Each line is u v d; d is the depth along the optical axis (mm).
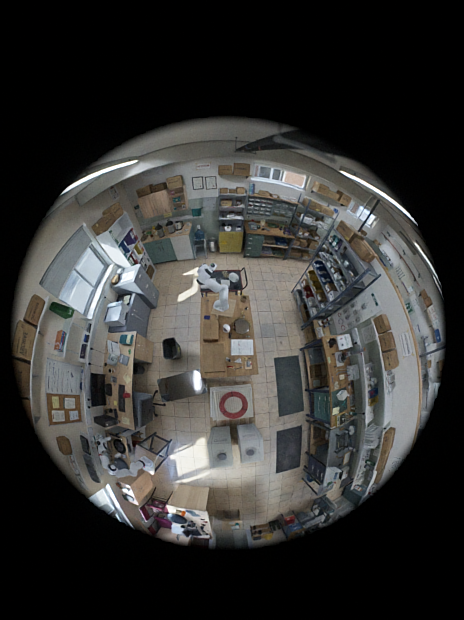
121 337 1806
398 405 619
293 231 2704
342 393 1415
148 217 2095
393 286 783
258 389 2358
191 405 2230
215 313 1920
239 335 1834
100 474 674
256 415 2192
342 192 1266
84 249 1091
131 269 2014
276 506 1290
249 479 1685
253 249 3155
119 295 2069
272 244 3043
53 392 602
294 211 2264
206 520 772
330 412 1454
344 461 1061
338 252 1464
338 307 1962
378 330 1014
